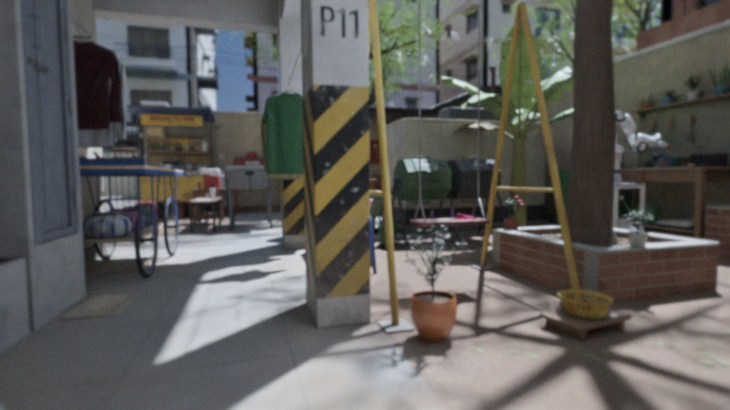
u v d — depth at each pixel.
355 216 1.977
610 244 2.735
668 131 4.409
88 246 3.580
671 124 4.345
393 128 5.611
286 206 4.150
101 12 3.859
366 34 1.943
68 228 2.345
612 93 2.743
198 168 8.063
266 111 3.381
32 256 1.962
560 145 6.020
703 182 3.613
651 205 4.242
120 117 2.969
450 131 5.349
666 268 2.398
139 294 2.535
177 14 4.000
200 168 7.768
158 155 8.120
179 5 4.001
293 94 3.432
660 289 2.394
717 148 3.946
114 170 2.672
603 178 2.727
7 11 1.867
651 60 4.613
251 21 4.192
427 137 5.264
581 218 2.804
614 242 2.748
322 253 1.941
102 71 2.924
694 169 3.653
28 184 1.943
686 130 4.225
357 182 1.970
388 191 2.077
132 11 3.892
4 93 1.880
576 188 2.824
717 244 2.504
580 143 2.792
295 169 3.469
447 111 5.507
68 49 2.397
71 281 2.364
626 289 2.325
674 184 4.395
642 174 4.151
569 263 2.292
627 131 3.926
